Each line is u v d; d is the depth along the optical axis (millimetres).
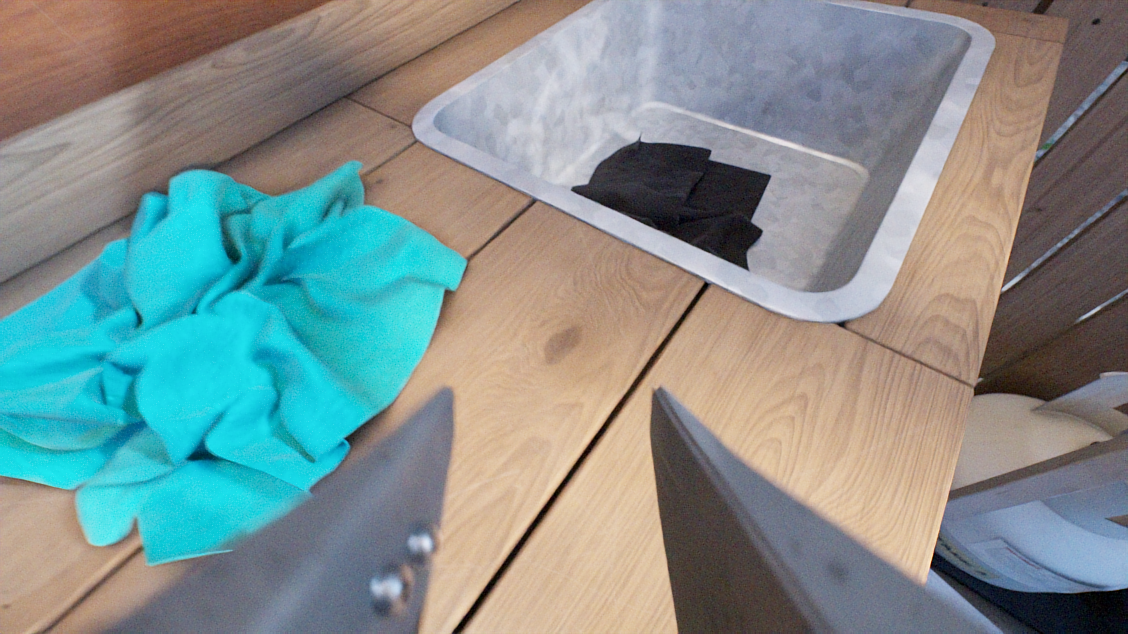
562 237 286
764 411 206
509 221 302
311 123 397
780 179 546
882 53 464
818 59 504
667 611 163
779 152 578
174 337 201
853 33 469
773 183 542
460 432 211
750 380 216
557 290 260
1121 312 612
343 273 276
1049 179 560
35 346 200
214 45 363
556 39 469
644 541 178
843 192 524
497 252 282
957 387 207
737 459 64
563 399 218
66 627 174
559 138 545
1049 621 784
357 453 209
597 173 567
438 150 353
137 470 191
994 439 682
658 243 272
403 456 63
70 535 196
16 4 280
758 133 602
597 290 257
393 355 238
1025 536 626
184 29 345
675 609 75
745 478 59
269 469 189
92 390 190
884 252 255
